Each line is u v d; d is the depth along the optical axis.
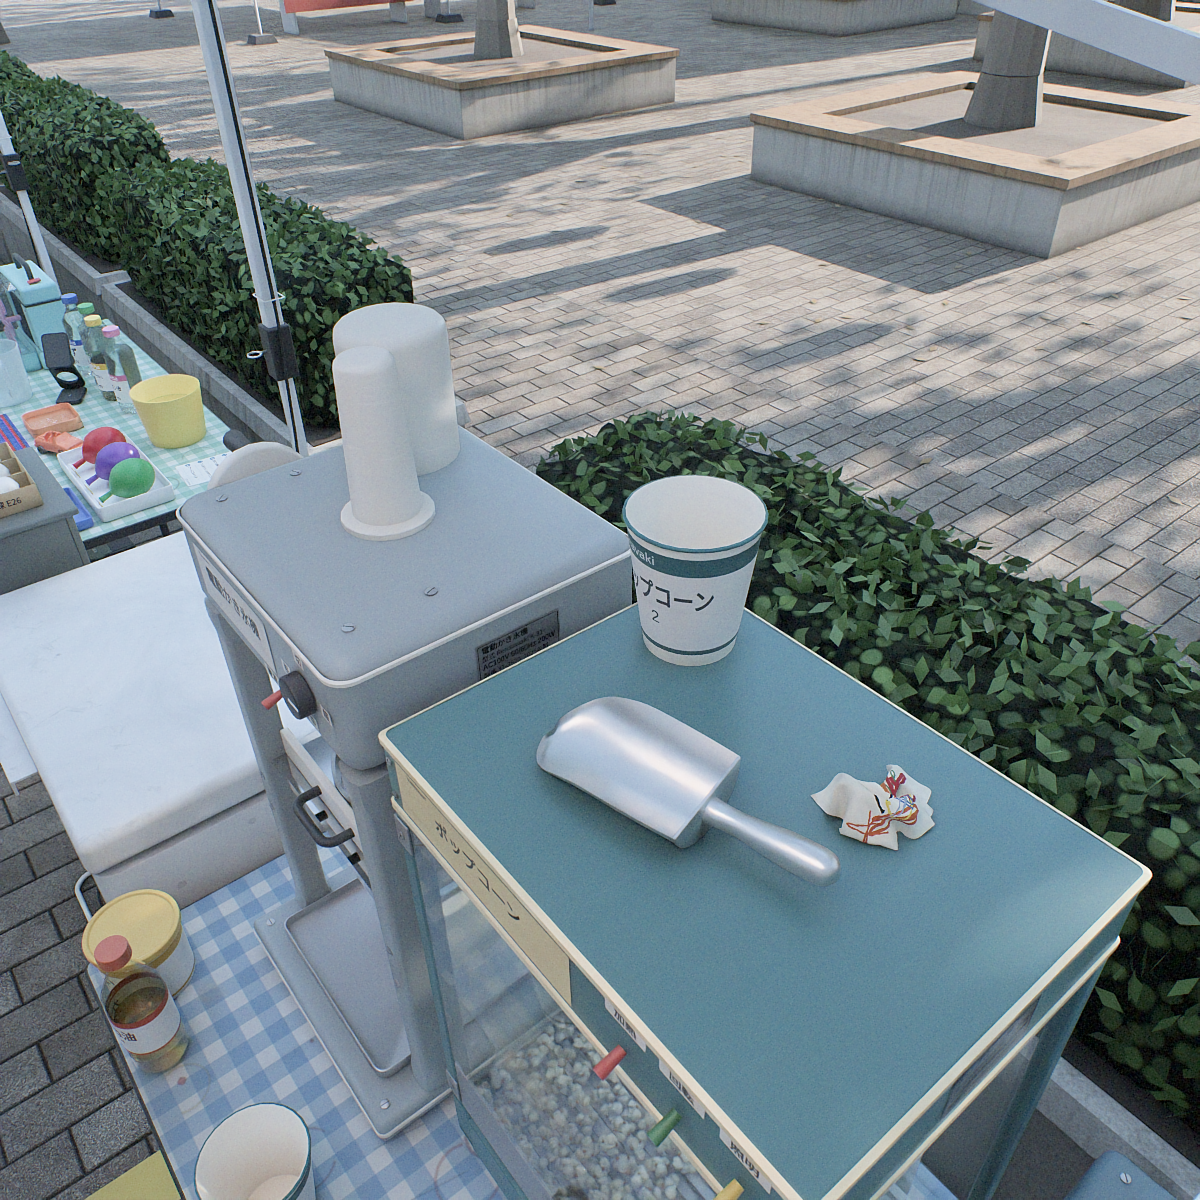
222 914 1.265
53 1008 1.930
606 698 0.689
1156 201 5.812
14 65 5.219
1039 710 1.314
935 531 1.707
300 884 1.184
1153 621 2.837
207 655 1.459
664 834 0.592
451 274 5.295
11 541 1.605
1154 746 1.252
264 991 1.178
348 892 1.230
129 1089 1.803
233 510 0.870
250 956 1.216
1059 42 9.676
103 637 1.497
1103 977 1.266
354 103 8.930
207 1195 0.912
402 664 0.730
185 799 1.242
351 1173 1.013
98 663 1.448
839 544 1.626
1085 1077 1.324
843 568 1.537
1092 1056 1.343
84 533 1.992
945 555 1.567
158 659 1.454
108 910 1.161
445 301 4.975
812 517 1.705
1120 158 5.400
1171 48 0.538
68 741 1.320
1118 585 2.981
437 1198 0.993
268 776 1.075
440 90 7.791
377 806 0.786
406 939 0.892
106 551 2.837
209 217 3.026
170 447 2.272
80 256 4.159
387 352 0.779
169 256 3.248
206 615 1.537
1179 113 6.278
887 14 12.123
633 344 4.500
